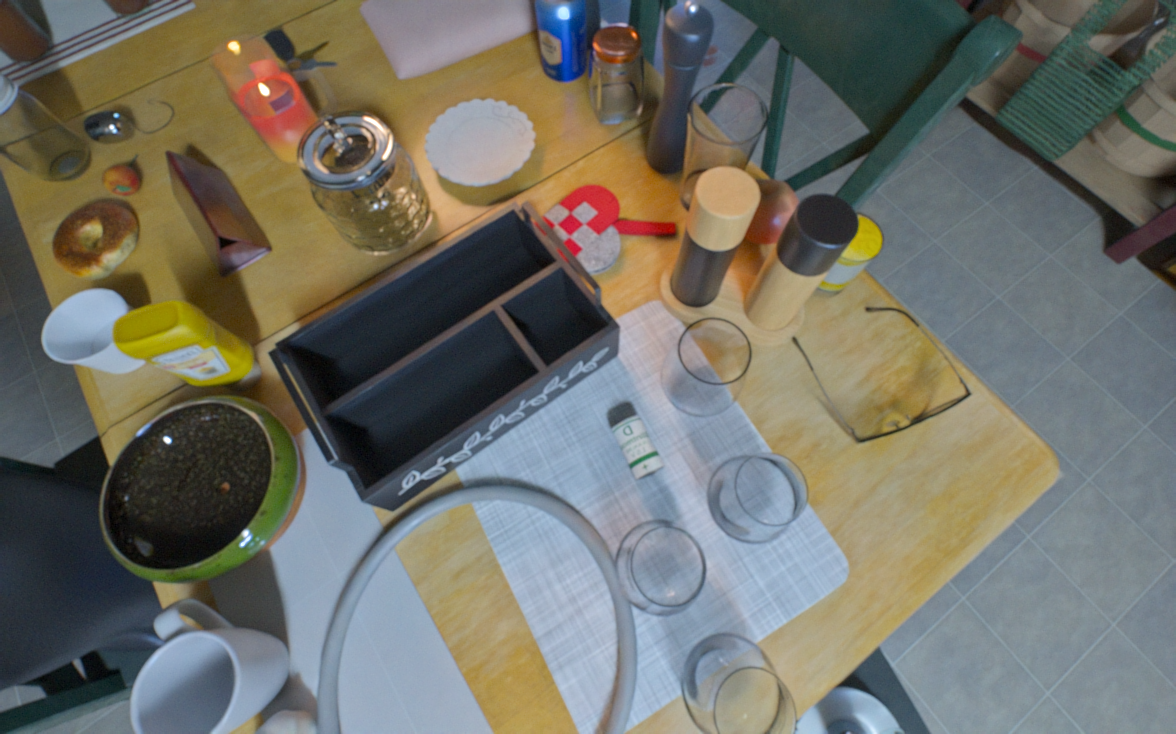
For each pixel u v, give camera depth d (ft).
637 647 1.699
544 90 2.594
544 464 1.918
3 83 2.080
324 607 1.754
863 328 2.104
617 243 2.222
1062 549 4.113
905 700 2.468
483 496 1.830
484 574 1.790
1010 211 5.268
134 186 2.344
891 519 1.837
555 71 2.525
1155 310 4.849
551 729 1.626
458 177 2.315
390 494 1.710
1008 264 5.047
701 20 1.795
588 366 1.941
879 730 2.388
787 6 2.151
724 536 1.819
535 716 1.639
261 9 2.837
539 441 1.949
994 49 1.609
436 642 1.712
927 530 1.822
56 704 2.262
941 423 1.959
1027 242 5.134
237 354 1.866
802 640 1.705
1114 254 4.999
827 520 1.839
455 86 2.612
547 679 1.675
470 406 1.982
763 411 1.985
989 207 5.289
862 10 1.929
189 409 1.858
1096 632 3.902
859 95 2.056
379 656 1.699
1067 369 4.653
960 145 5.580
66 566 2.151
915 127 1.868
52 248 2.208
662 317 2.127
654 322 2.120
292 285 2.212
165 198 2.386
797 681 1.663
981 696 3.764
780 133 2.523
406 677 1.677
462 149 2.419
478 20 2.580
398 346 2.081
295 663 1.695
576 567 1.789
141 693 1.394
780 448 1.933
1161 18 4.476
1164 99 4.314
